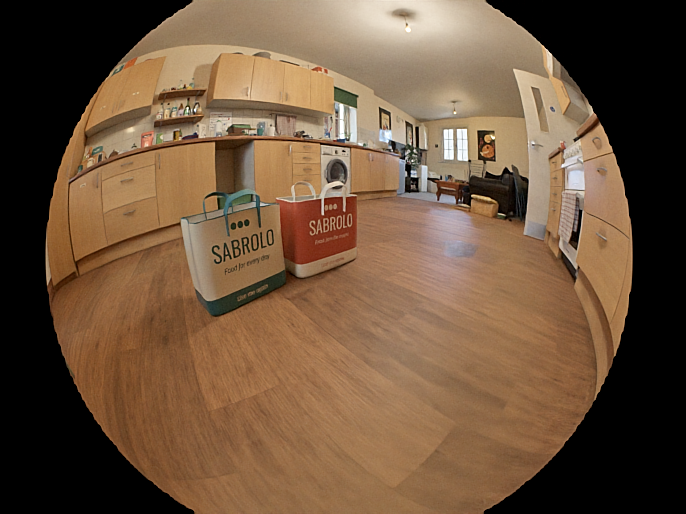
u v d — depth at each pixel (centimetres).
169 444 19.4
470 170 522.4
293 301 77.3
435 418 32.4
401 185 481.9
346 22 145.3
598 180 30.3
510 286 79.9
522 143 352.2
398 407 36.7
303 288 86.4
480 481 13.6
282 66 205.9
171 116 149.6
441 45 165.6
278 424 32.8
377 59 249.2
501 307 66.1
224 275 65.0
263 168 214.5
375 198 394.6
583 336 34.9
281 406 37.2
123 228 116.0
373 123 426.3
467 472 17.5
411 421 32.9
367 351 53.9
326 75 262.2
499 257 114.7
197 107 167.1
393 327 62.9
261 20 118.6
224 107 199.9
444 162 609.1
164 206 145.2
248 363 48.2
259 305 74.1
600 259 34.2
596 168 27.8
